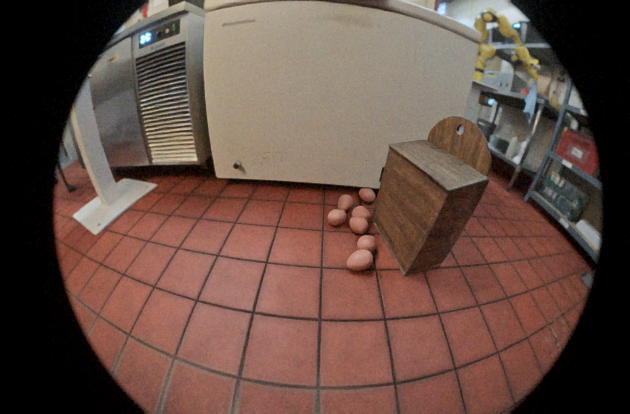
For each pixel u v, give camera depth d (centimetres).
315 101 63.6
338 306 43.9
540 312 36.1
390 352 34.3
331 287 48.4
